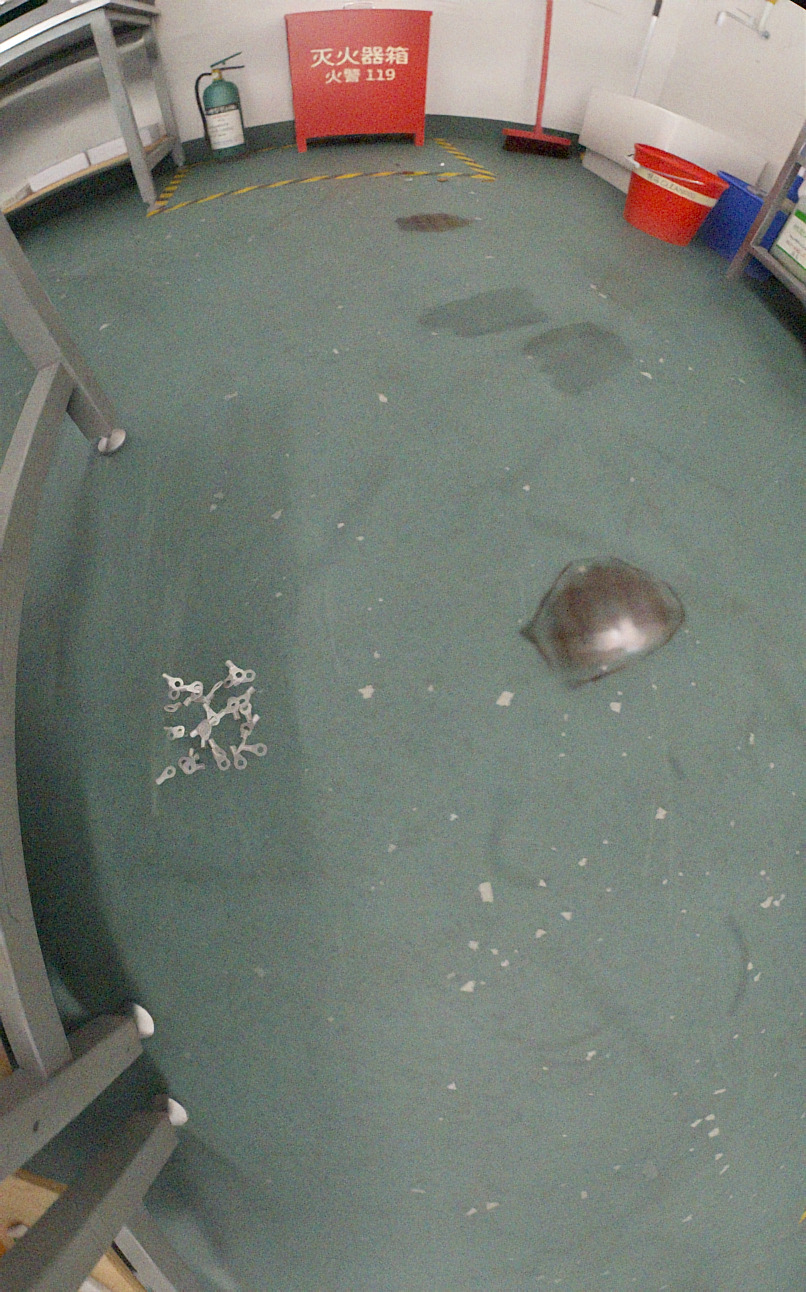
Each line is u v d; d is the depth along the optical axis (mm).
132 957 354
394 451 496
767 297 729
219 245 662
